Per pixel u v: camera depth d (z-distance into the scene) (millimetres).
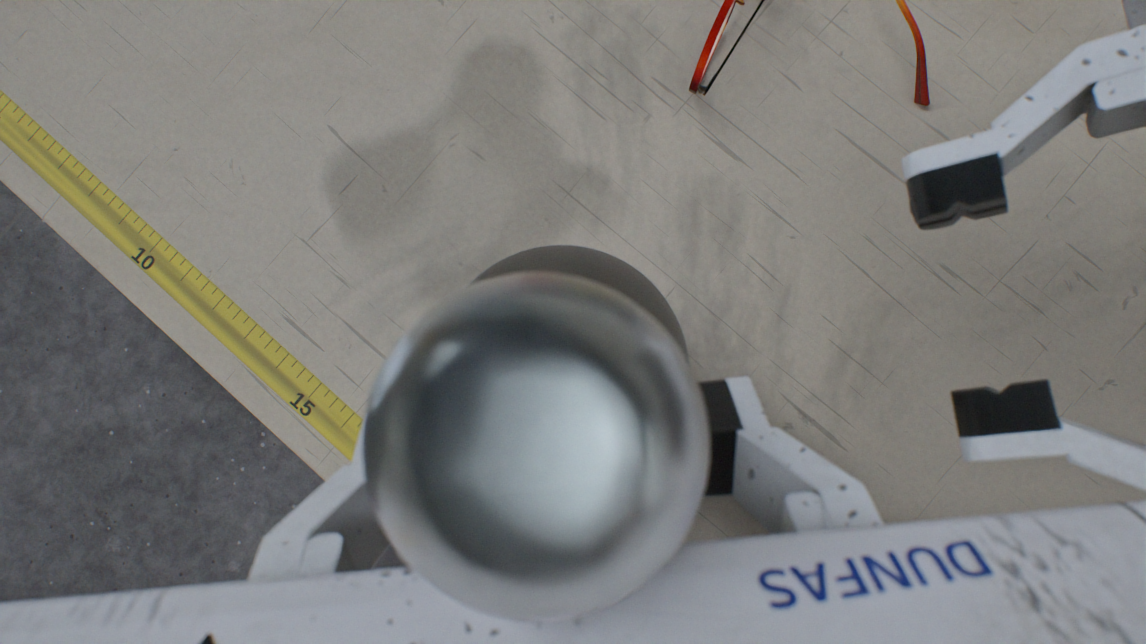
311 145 422
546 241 411
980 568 99
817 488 122
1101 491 386
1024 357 393
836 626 93
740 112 410
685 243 407
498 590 82
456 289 412
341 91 424
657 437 81
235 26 430
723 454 140
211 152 425
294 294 417
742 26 413
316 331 415
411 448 81
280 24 428
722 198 408
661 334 86
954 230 400
